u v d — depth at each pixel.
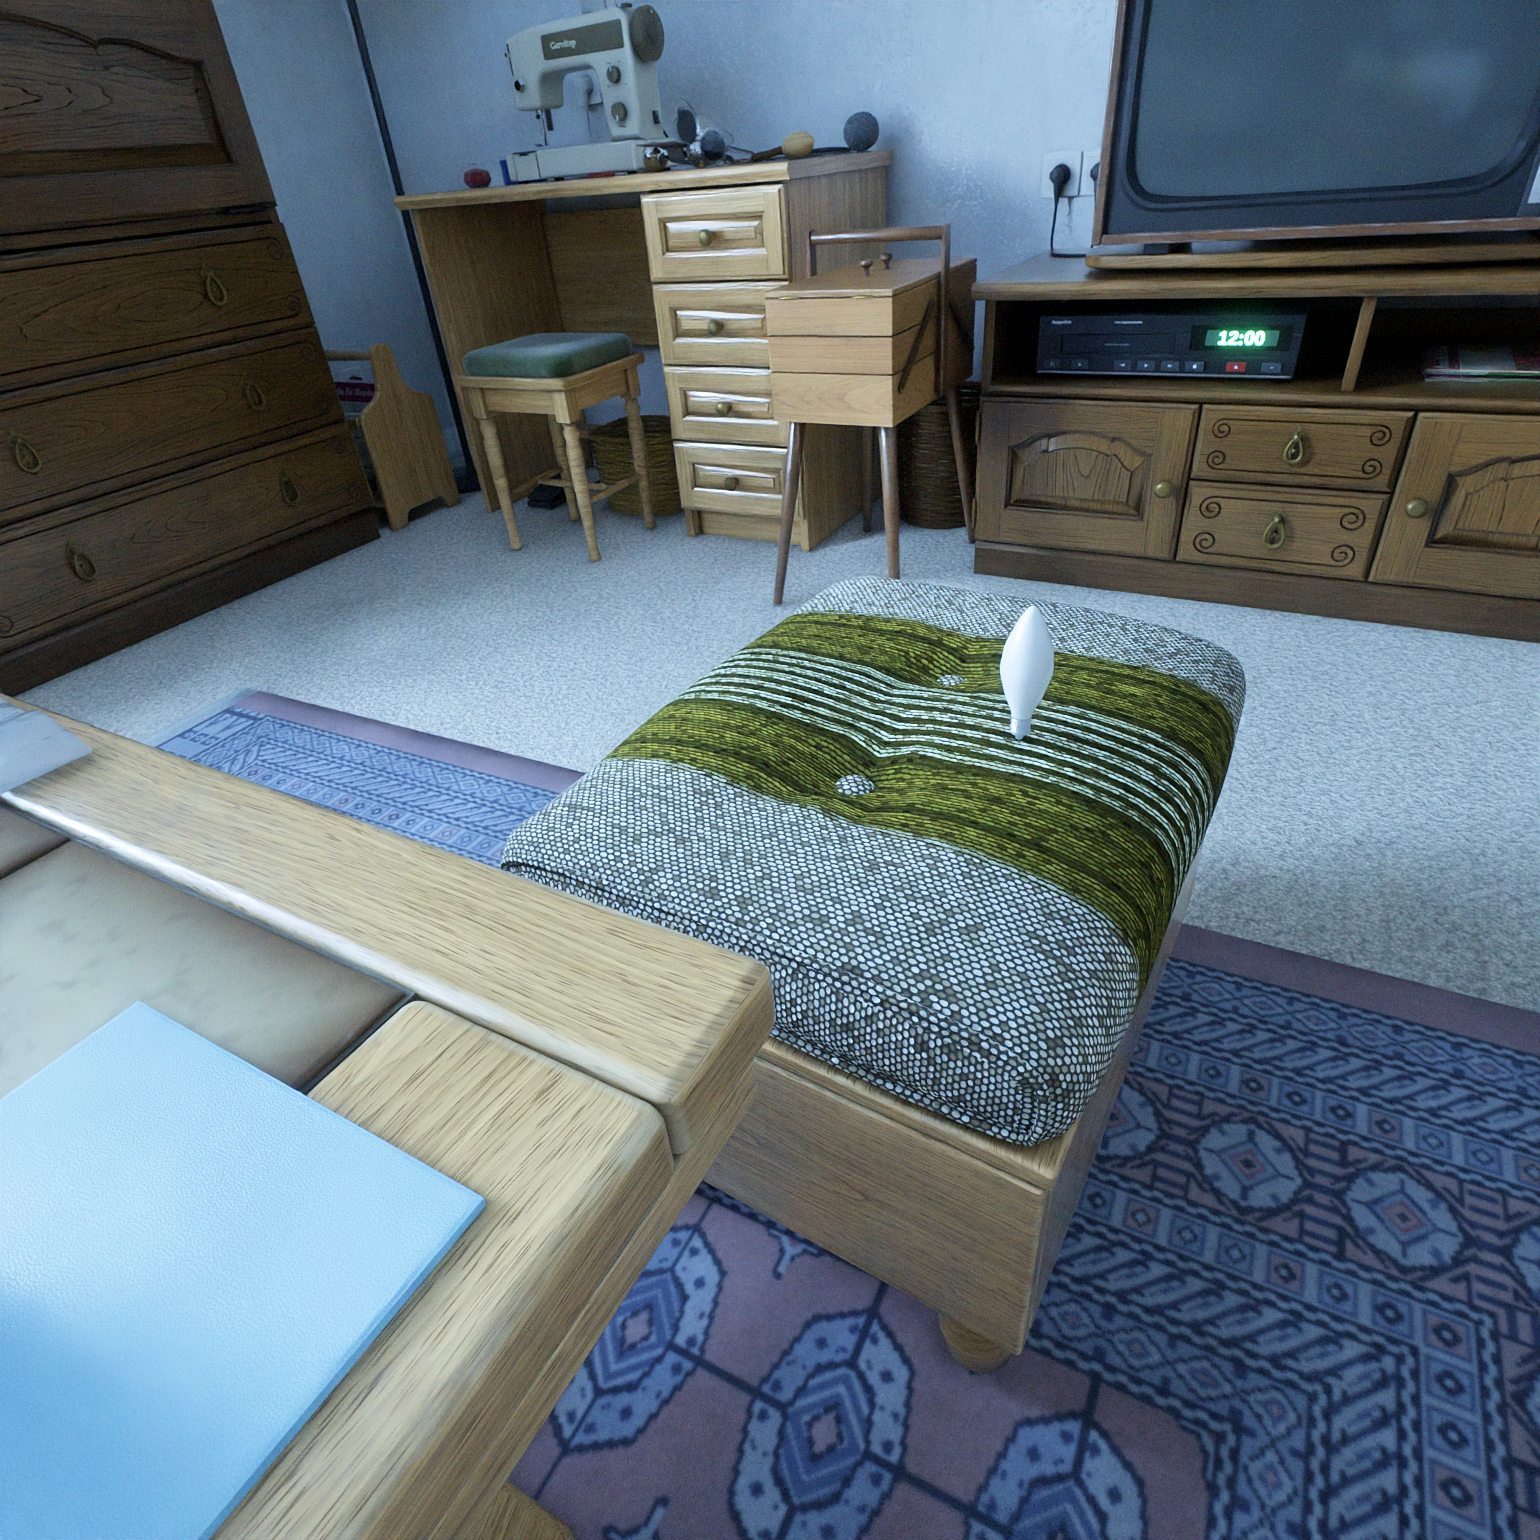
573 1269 0.224
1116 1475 0.635
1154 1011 0.961
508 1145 0.243
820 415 1.671
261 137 2.422
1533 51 1.206
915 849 0.557
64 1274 0.220
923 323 1.621
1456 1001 0.942
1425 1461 0.628
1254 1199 0.788
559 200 2.520
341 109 2.588
